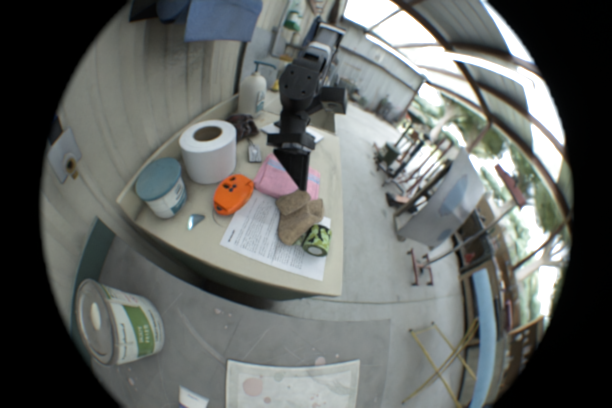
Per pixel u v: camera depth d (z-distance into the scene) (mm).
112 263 116
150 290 145
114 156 134
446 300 1411
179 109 307
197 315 165
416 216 1394
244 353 158
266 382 133
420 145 1744
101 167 103
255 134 531
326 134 714
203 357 127
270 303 942
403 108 5610
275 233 341
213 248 273
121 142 145
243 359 151
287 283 288
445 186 1140
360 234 1566
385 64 4251
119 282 111
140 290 133
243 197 330
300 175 307
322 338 209
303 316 955
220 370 125
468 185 1135
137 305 93
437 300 1369
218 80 419
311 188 449
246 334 179
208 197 330
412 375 716
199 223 288
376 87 5223
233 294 888
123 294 79
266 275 283
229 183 335
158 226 240
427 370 739
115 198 164
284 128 271
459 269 1883
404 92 4989
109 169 129
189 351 123
